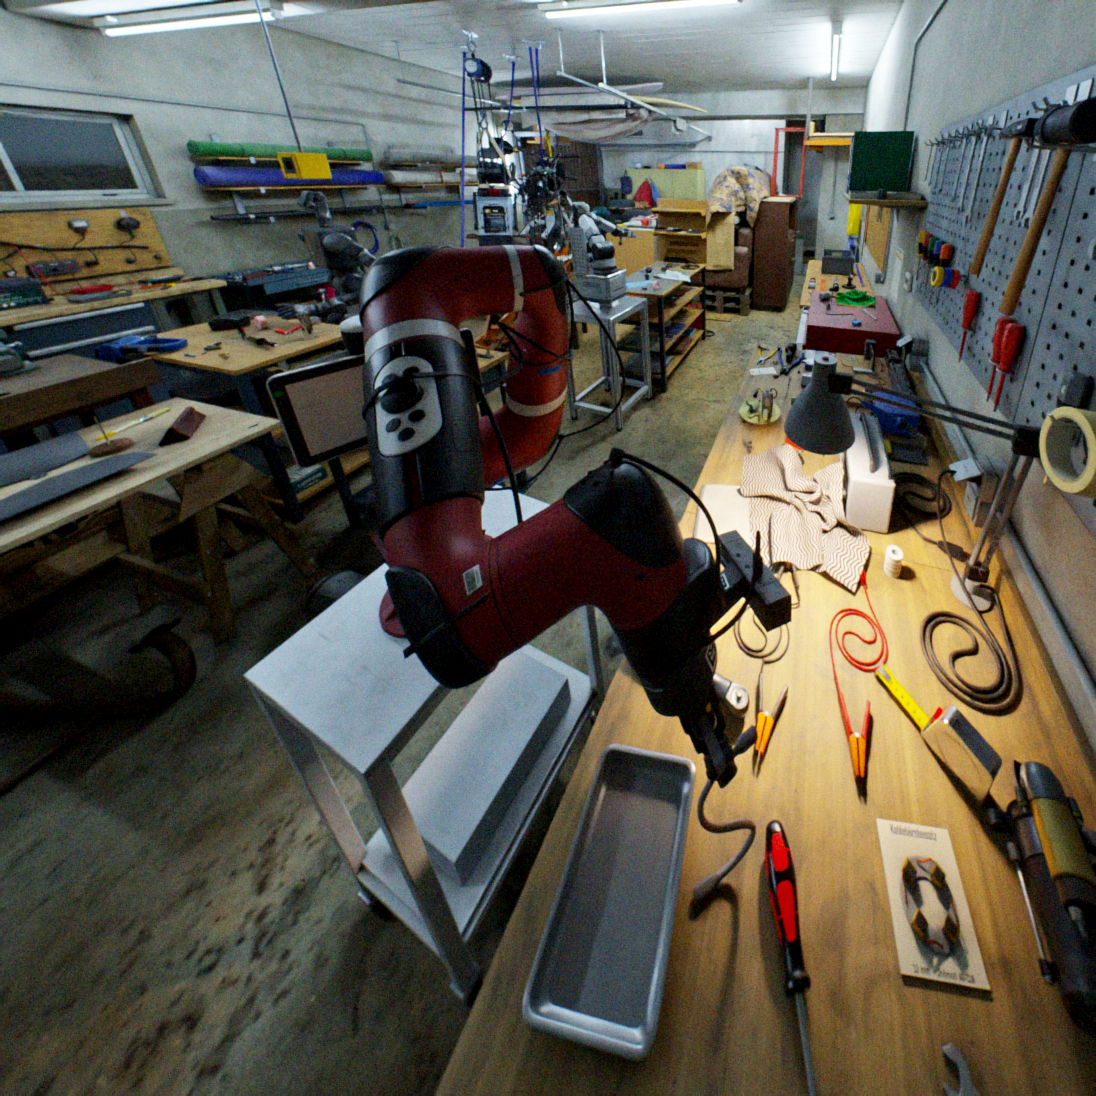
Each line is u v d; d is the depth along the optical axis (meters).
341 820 0.792
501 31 3.310
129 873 0.938
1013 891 0.444
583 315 2.392
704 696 0.350
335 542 1.776
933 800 0.508
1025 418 0.707
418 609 0.274
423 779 0.887
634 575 0.321
